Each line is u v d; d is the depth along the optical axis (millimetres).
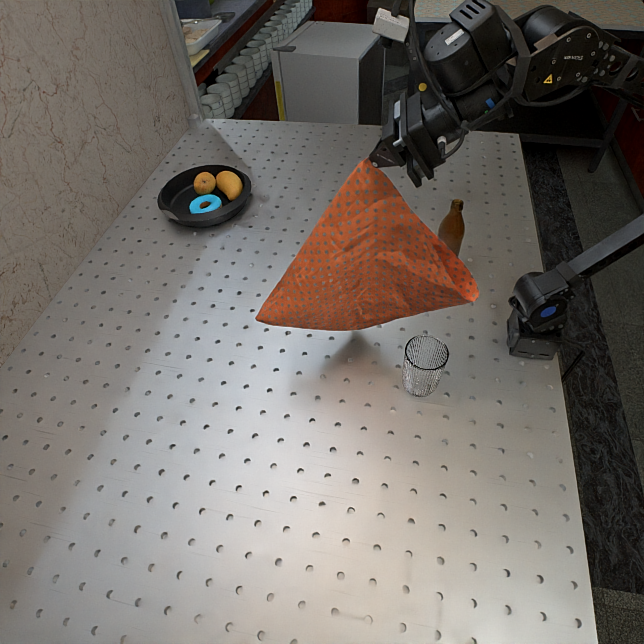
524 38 439
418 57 425
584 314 1977
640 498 1454
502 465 751
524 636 594
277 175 1371
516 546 669
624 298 2024
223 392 876
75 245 1127
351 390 864
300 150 1462
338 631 612
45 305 1052
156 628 624
